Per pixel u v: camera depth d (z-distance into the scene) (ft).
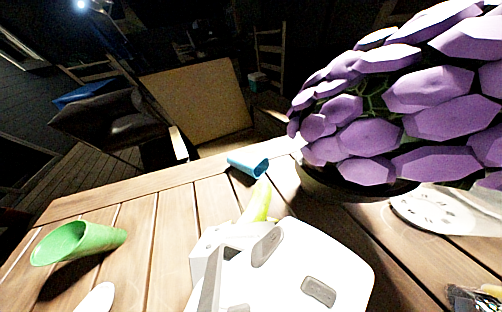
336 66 0.294
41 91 6.637
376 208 0.811
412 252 0.650
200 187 1.109
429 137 0.217
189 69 2.296
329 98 0.335
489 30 0.167
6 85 5.531
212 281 0.239
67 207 1.153
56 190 4.606
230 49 7.711
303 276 0.239
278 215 0.862
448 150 0.210
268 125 5.686
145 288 0.699
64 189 4.586
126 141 4.170
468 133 0.197
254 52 22.196
